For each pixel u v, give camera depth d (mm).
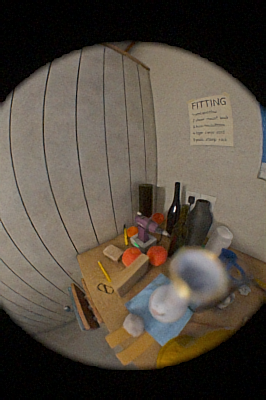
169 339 86
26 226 216
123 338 101
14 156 141
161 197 632
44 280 278
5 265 147
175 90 265
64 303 370
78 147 275
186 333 89
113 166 388
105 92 233
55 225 293
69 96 169
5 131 89
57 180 263
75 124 234
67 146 248
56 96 143
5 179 139
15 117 92
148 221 353
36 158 194
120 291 195
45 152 209
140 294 223
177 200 392
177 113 335
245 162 195
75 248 377
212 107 197
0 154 104
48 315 282
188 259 112
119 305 192
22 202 197
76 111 215
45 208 257
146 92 337
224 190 306
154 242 410
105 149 340
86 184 338
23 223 207
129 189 482
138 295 220
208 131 268
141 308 180
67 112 196
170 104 332
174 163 477
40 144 187
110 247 402
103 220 433
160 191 624
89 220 386
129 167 449
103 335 365
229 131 198
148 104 378
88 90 193
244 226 248
